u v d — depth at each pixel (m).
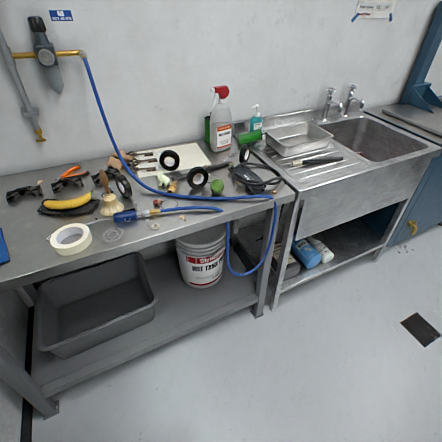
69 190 1.106
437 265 2.092
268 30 1.346
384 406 1.376
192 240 1.412
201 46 1.248
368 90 1.885
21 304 1.525
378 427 1.309
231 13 1.229
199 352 1.545
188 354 1.535
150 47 1.160
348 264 2.071
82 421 1.289
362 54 1.690
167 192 1.118
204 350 1.555
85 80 1.120
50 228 0.938
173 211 1.028
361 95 1.881
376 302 1.829
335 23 1.490
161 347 1.559
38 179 1.158
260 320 1.704
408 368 1.517
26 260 0.830
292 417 1.328
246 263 2.045
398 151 1.709
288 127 1.534
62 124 1.170
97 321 1.454
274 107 1.612
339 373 1.486
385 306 1.808
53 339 1.313
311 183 1.205
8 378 1.043
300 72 1.560
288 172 1.282
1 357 0.976
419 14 1.719
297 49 1.473
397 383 1.458
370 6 1.526
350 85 1.730
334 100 1.648
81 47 1.056
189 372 1.465
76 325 1.434
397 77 1.944
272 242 1.341
